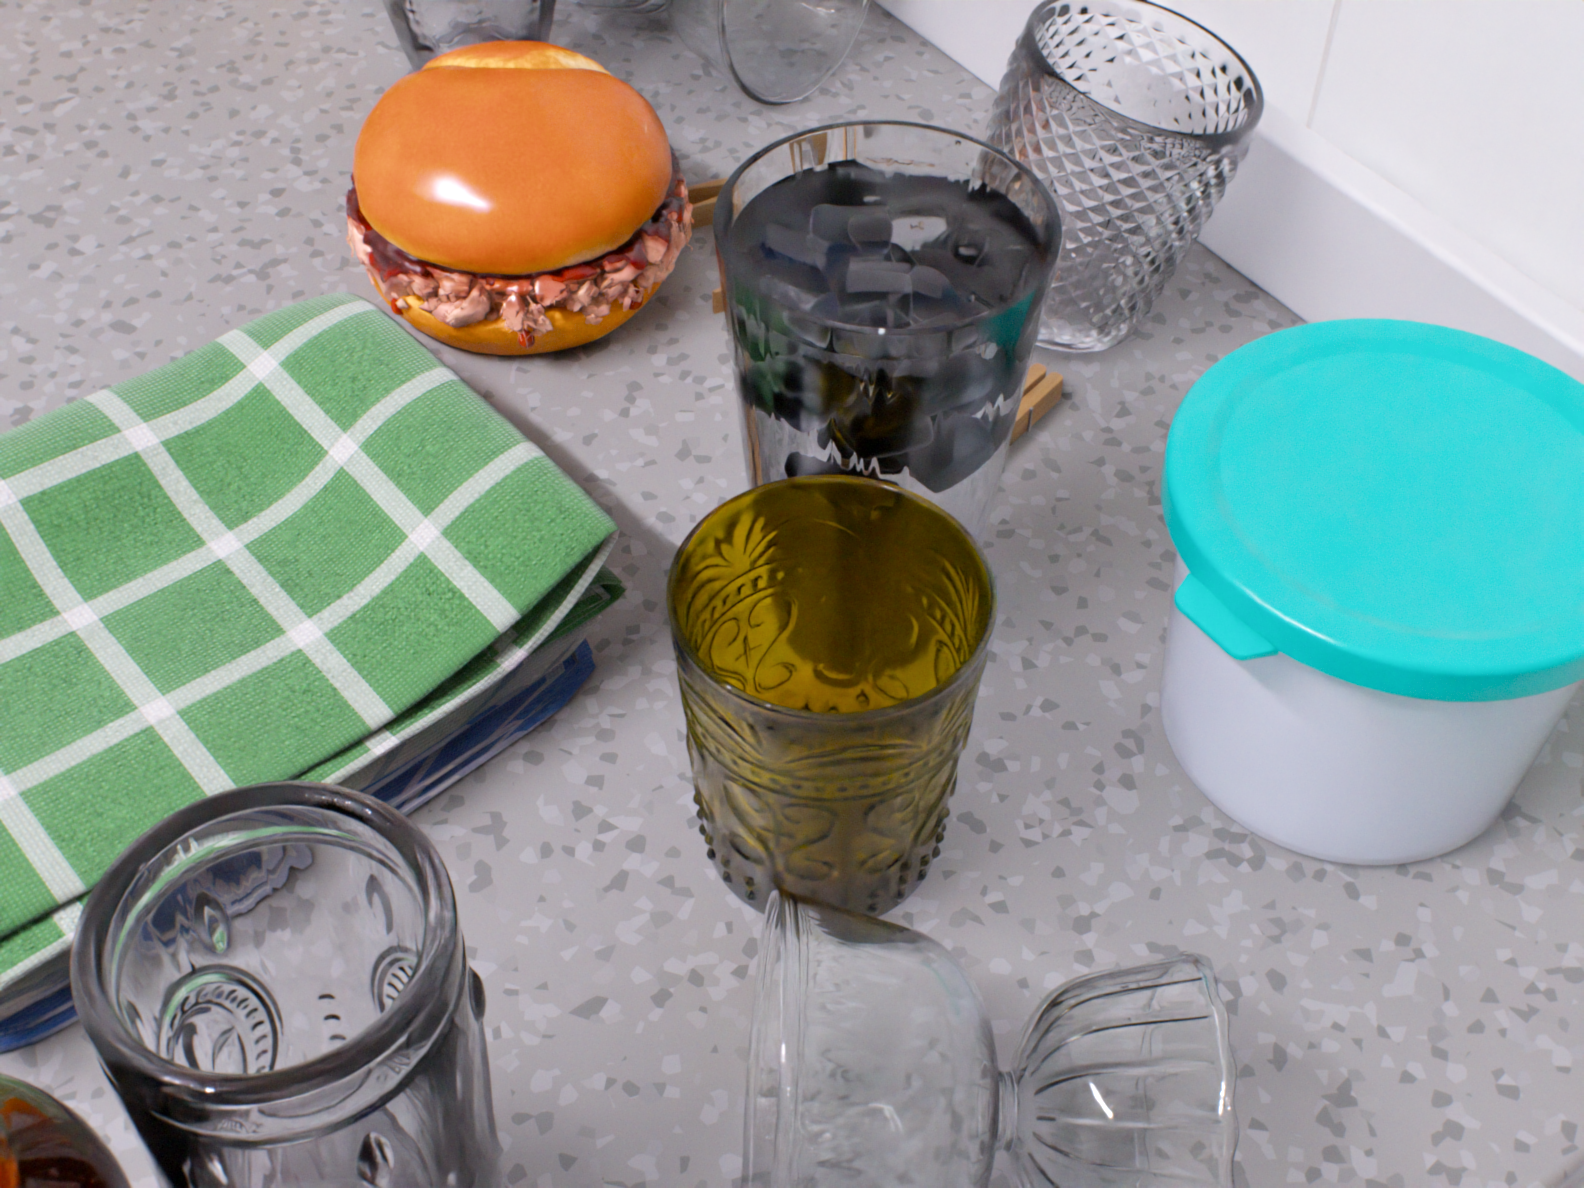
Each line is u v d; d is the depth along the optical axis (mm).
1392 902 558
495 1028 526
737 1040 525
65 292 721
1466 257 652
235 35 832
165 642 566
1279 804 580
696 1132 508
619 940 545
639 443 674
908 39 839
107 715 547
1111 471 670
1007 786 582
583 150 665
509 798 576
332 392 608
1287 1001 536
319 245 741
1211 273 740
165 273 729
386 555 578
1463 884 562
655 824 571
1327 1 672
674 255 700
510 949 543
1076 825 573
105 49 823
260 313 715
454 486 579
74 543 584
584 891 555
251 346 625
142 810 526
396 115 676
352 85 809
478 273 669
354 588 575
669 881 558
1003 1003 534
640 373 698
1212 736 596
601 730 593
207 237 743
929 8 825
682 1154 504
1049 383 683
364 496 589
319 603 574
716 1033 527
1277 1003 536
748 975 539
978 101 810
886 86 816
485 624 557
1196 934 550
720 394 691
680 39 836
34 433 598
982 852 566
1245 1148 508
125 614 573
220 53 823
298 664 560
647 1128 508
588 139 667
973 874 561
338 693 553
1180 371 704
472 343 688
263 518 596
